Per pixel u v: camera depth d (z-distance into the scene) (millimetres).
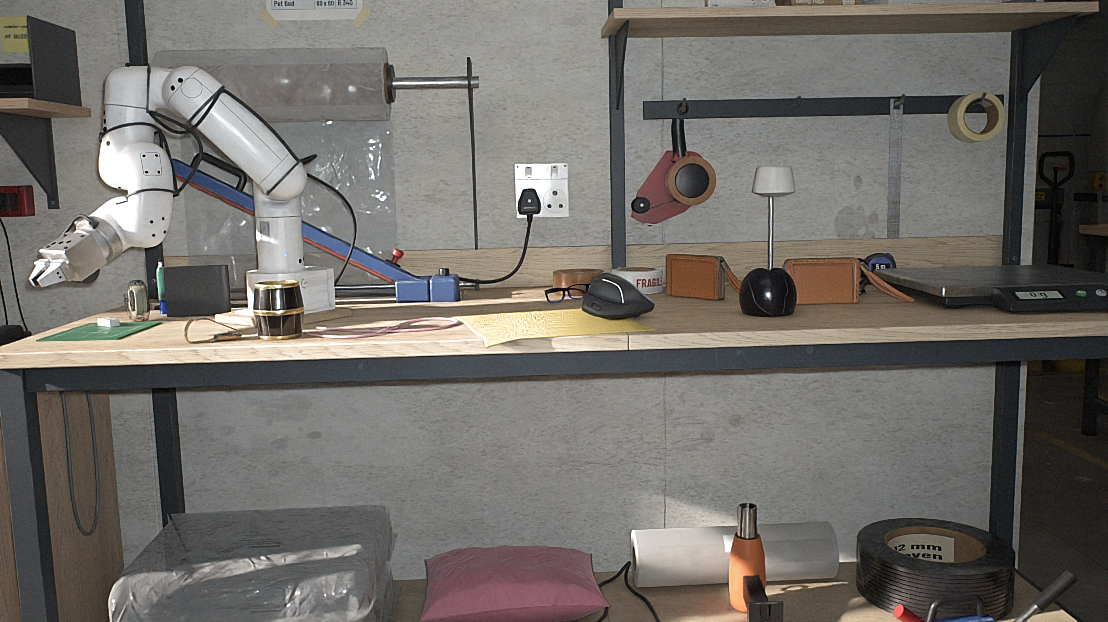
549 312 1742
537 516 2271
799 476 2289
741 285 1674
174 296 1792
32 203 2105
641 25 1935
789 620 1961
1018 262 2176
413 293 1934
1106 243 3807
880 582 1997
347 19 2094
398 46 2108
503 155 2151
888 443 2289
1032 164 2213
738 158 2178
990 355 1563
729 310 1727
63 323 2155
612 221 2118
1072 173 5260
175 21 2078
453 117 2135
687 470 2273
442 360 1520
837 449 2284
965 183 2212
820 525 2146
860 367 2260
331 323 1676
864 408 2274
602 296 1647
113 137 1560
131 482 2212
